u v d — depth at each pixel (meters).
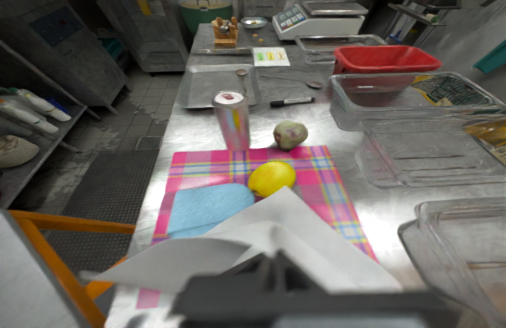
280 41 0.754
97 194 1.179
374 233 0.279
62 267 0.319
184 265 0.172
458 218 0.295
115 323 0.213
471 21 1.168
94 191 1.202
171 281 0.178
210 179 0.335
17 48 1.073
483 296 0.232
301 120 0.443
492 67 1.012
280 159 0.366
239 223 0.274
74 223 0.471
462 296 0.232
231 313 0.053
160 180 0.334
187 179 0.335
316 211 0.299
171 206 0.302
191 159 0.364
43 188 1.213
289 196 0.268
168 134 0.409
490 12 1.077
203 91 0.516
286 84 0.545
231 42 0.703
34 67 1.134
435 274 0.247
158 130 1.570
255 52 0.676
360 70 0.421
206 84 0.539
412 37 1.291
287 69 0.604
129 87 1.890
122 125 1.605
